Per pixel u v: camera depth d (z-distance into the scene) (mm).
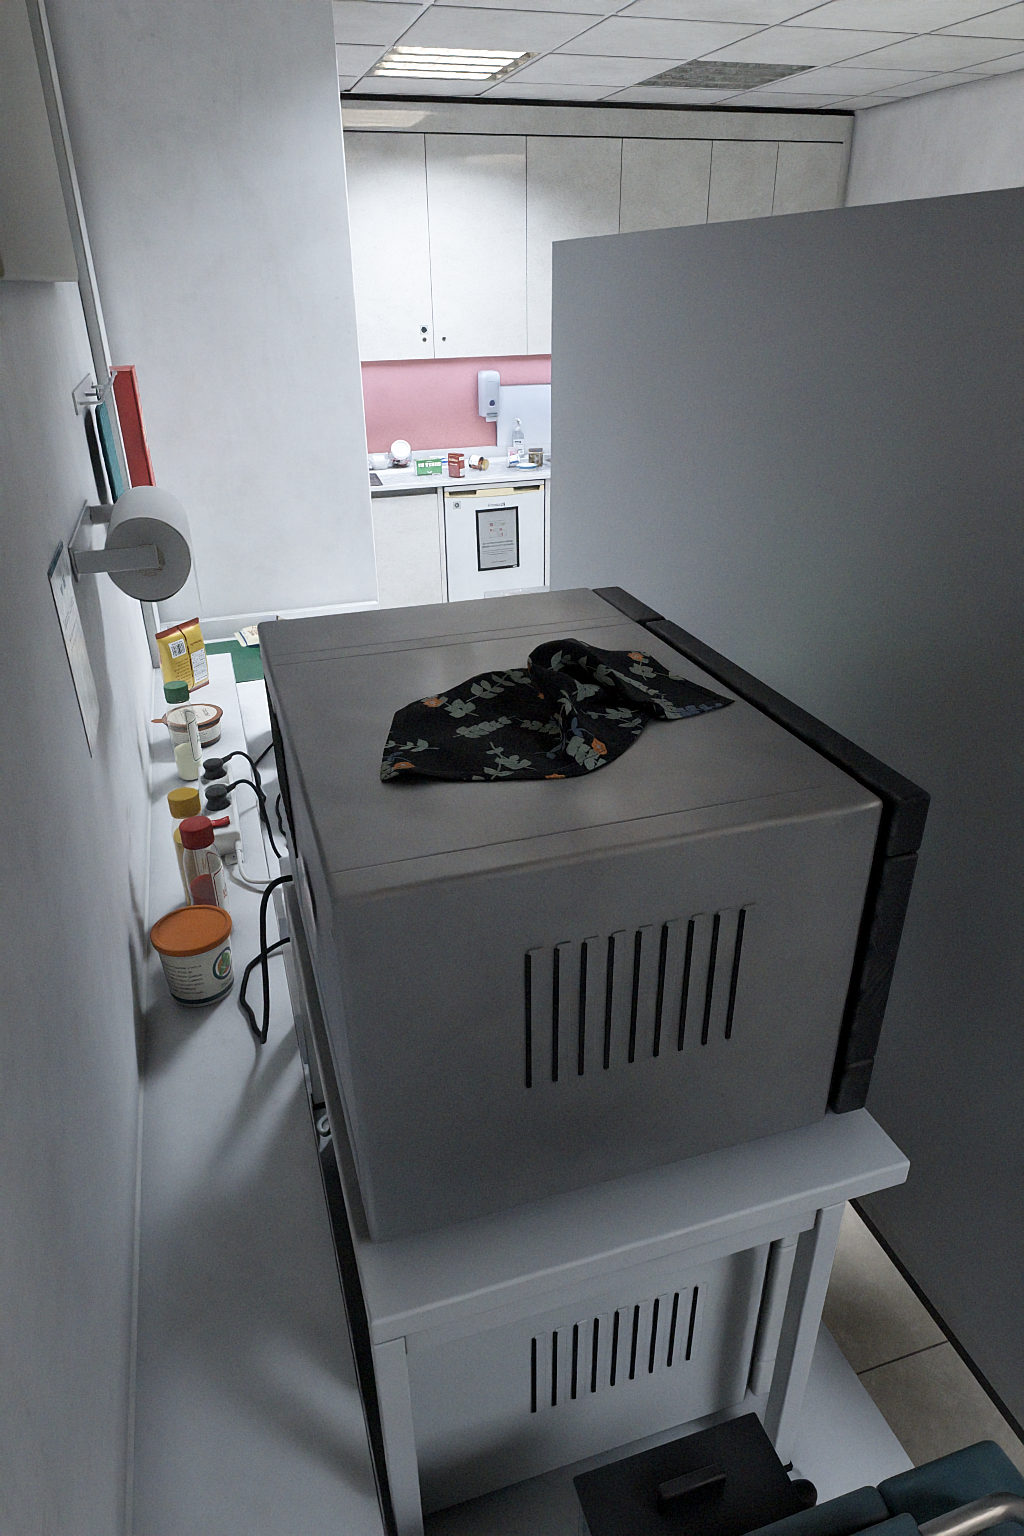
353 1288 991
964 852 814
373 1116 563
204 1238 886
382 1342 593
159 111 2237
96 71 2172
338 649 824
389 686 748
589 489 1524
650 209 4929
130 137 2242
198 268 2395
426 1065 558
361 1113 559
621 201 4871
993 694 757
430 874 511
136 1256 870
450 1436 754
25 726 766
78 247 1816
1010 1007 787
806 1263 709
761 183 5037
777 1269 792
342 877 509
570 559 1655
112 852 1126
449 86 4197
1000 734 755
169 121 2250
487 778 605
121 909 1126
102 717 1223
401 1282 606
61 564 1073
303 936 928
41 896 728
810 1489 643
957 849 822
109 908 1040
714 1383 840
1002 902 779
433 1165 595
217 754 1795
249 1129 999
